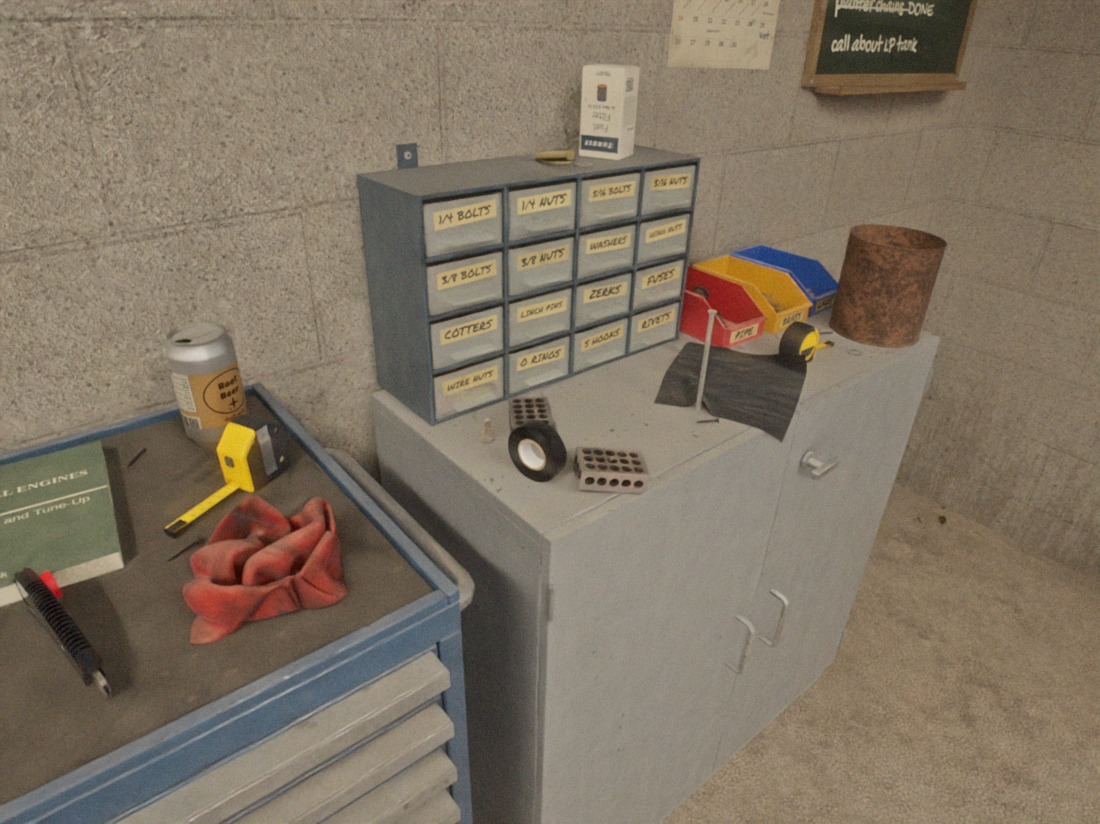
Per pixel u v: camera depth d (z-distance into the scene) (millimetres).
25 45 608
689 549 918
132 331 766
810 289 1356
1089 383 1846
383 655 524
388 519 624
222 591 492
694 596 986
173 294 778
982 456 2132
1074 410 1893
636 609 891
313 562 528
